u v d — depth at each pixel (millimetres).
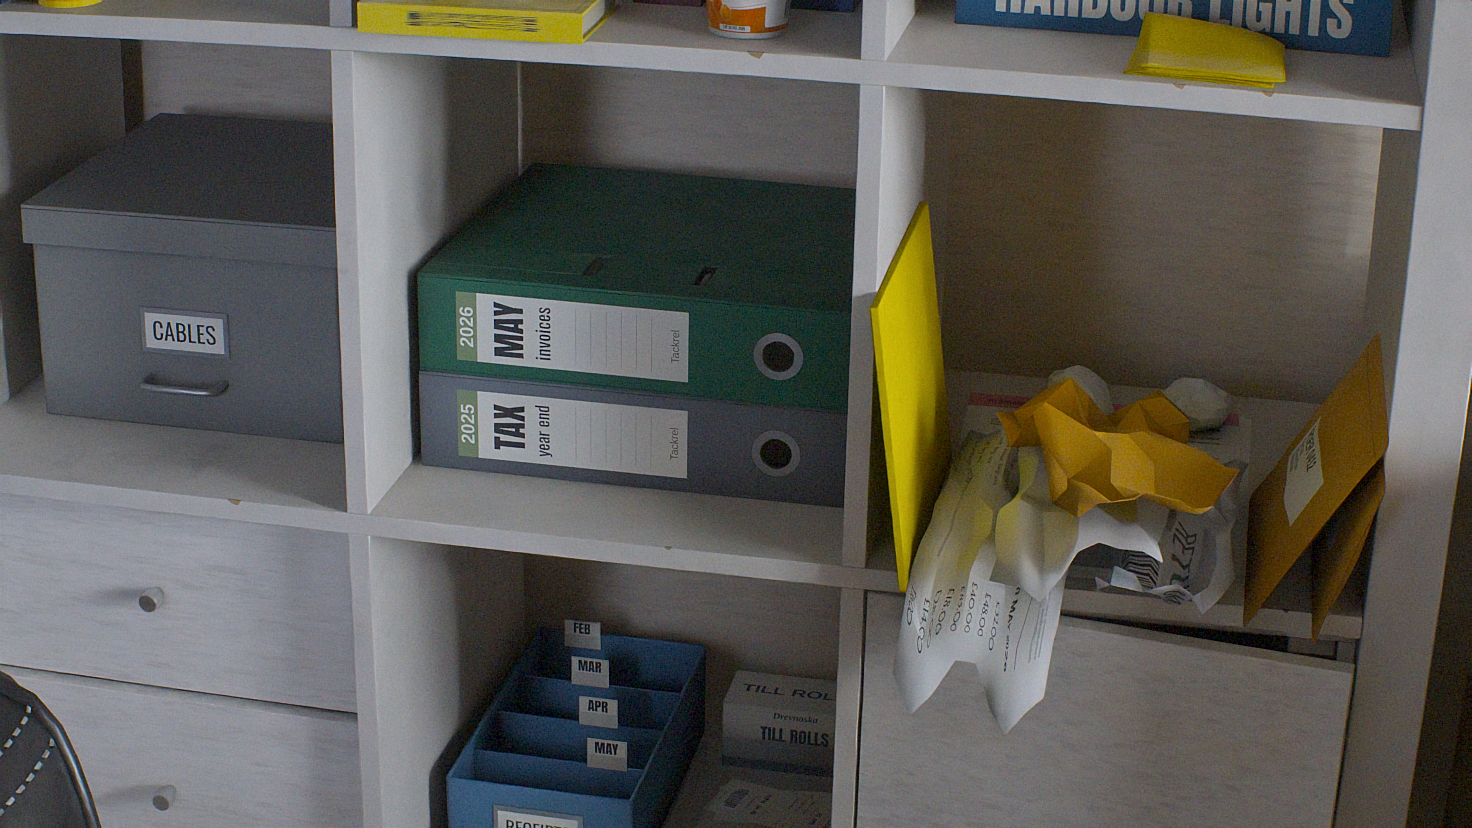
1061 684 1708
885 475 1791
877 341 1632
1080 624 1694
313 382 1893
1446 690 2137
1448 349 1585
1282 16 1650
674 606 2257
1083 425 1752
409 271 1831
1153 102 1569
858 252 1646
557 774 2036
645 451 1833
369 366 1764
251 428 1918
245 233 1854
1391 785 1706
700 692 2187
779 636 2247
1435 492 1622
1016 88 1584
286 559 1859
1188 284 2052
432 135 1852
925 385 1794
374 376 1777
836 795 1798
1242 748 1678
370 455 1784
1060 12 1678
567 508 1810
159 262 1882
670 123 2092
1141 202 2035
